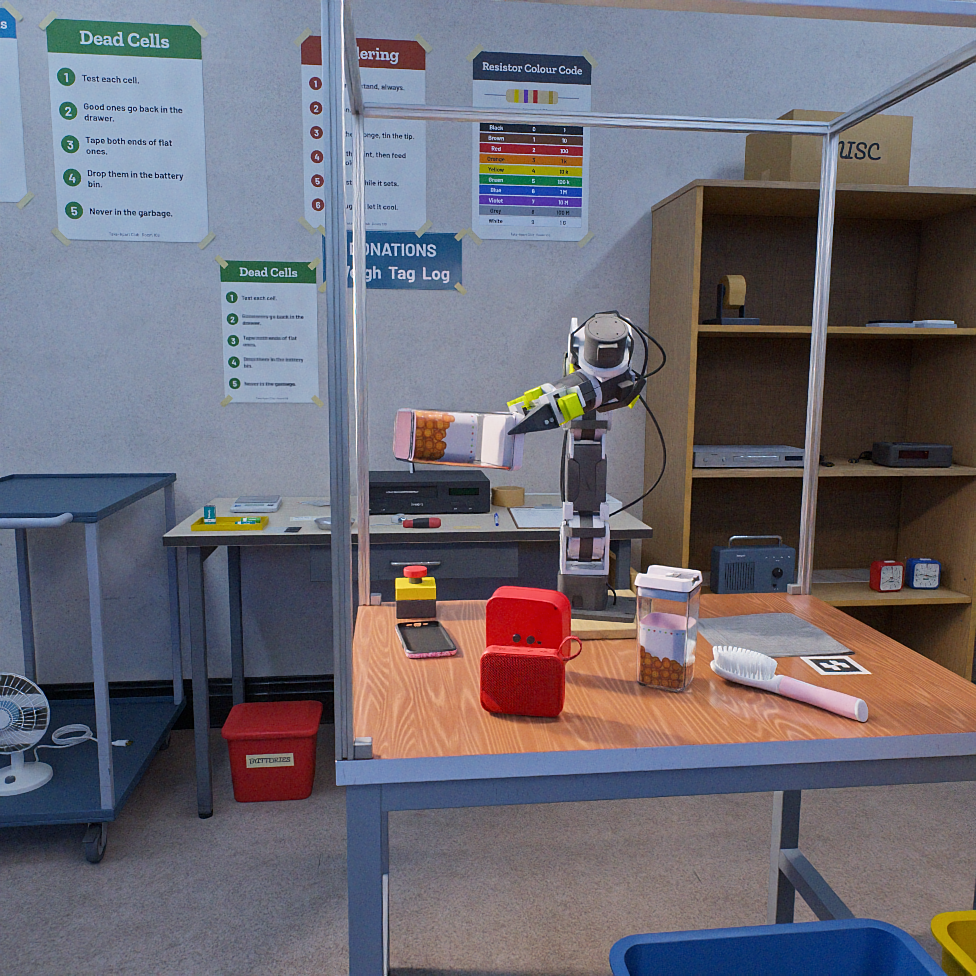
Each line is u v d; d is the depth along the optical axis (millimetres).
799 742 970
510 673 1018
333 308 845
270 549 2625
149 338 2499
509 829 2094
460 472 2490
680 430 2364
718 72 2580
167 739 2521
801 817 2160
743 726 1006
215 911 1772
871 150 2317
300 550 2636
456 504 2302
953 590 2551
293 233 2504
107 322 2479
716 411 2710
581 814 2167
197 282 2492
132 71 2393
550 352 2640
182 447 2552
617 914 1771
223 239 2484
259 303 2519
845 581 2646
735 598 1566
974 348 2460
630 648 1282
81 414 2506
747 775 979
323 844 2023
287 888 1852
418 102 2492
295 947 1664
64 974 1586
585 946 1673
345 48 1101
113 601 2592
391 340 2579
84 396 2500
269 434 2576
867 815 2172
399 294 2563
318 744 2557
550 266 2603
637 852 1999
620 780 962
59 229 2428
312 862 1949
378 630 1361
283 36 2427
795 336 2582
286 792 2217
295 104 2456
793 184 2244
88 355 2486
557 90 2532
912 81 1246
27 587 2468
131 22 2377
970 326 2476
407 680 1145
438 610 1475
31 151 2393
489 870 1923
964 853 2004
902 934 934
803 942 938
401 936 1698
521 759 934
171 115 2420
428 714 1034
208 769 2119
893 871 1930
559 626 1136
